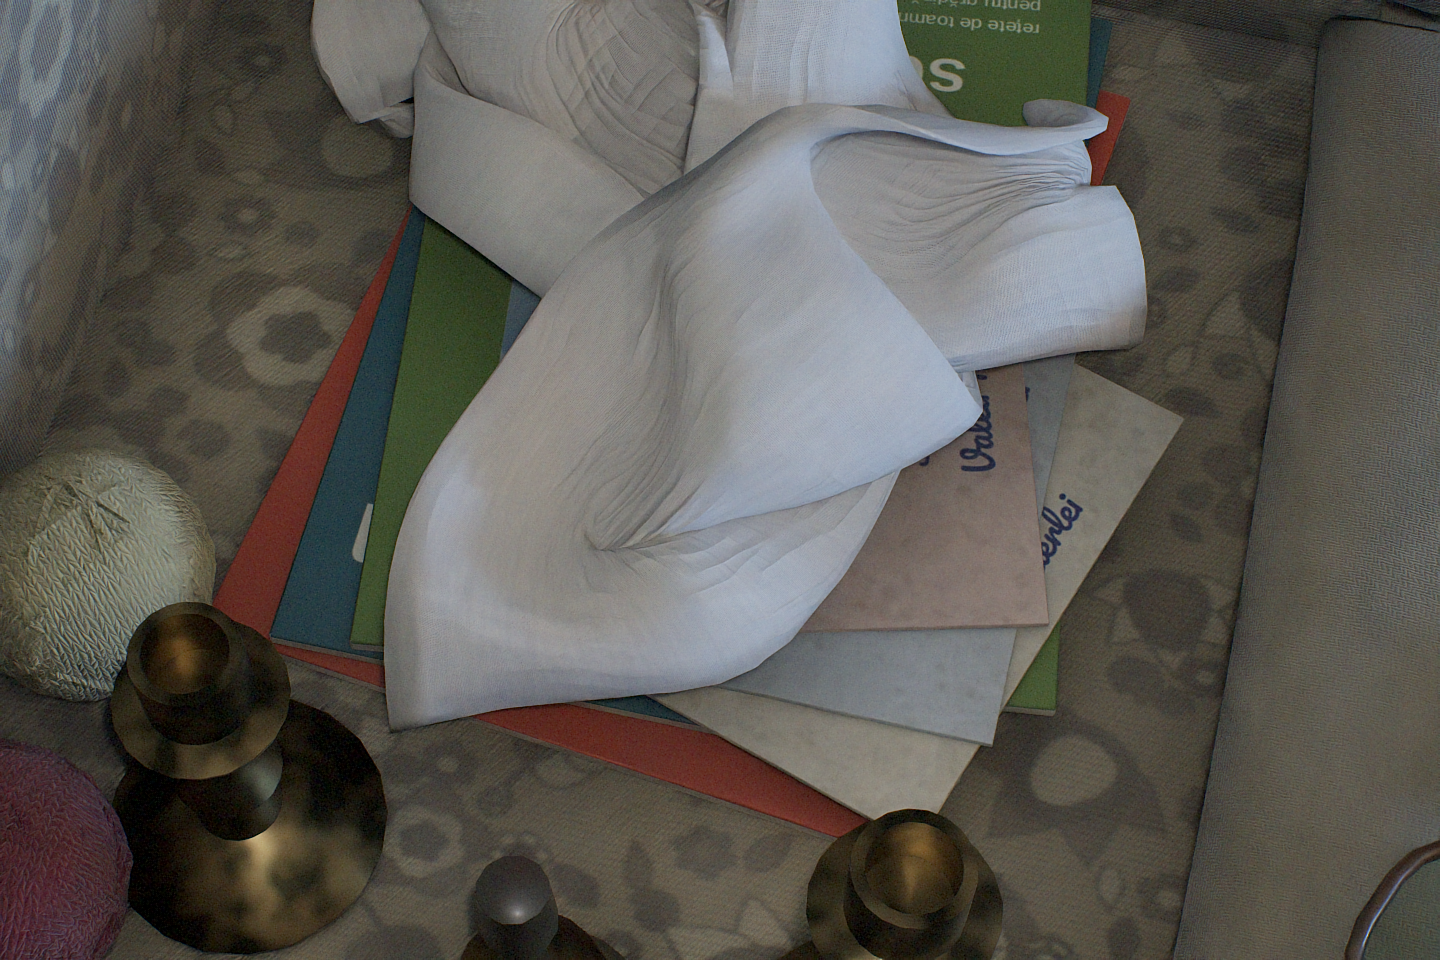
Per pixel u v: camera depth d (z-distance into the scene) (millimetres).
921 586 874
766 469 821
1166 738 874
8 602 832
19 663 842
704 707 858
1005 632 869
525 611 825
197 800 815
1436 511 828
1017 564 878
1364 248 869
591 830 857
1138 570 900
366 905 846
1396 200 879
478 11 905
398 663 830
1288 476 837
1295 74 997
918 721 854
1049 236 856
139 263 955
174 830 842
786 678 861
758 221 835
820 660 864
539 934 743
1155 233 961
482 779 865
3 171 838
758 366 813
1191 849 857
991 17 986
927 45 980
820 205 840
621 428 866
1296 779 791
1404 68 935
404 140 976
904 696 858
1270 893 778
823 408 818
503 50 901
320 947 840
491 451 849
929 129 836
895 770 849
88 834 800
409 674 831
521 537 847
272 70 990
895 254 869
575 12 906
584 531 850
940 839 701
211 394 929
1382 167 889
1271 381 934
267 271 951
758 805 857
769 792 859
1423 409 843
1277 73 996
